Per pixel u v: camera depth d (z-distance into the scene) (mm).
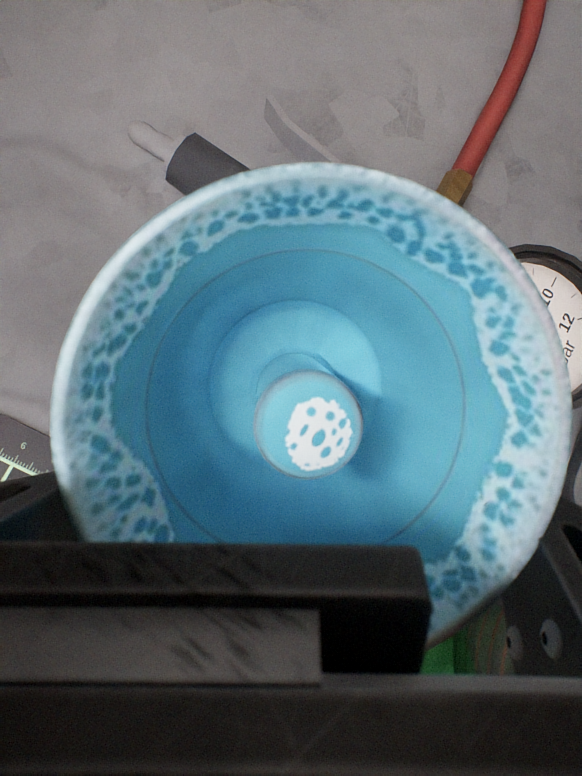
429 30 287
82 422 100
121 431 110
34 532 91
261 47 273
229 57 270
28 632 59
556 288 253
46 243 245
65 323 241
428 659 237
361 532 132
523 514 105
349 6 283
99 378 102
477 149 263
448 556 113
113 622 60
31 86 254
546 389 102
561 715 50
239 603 61
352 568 63
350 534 133
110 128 257
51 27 260
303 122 270
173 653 57
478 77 287
